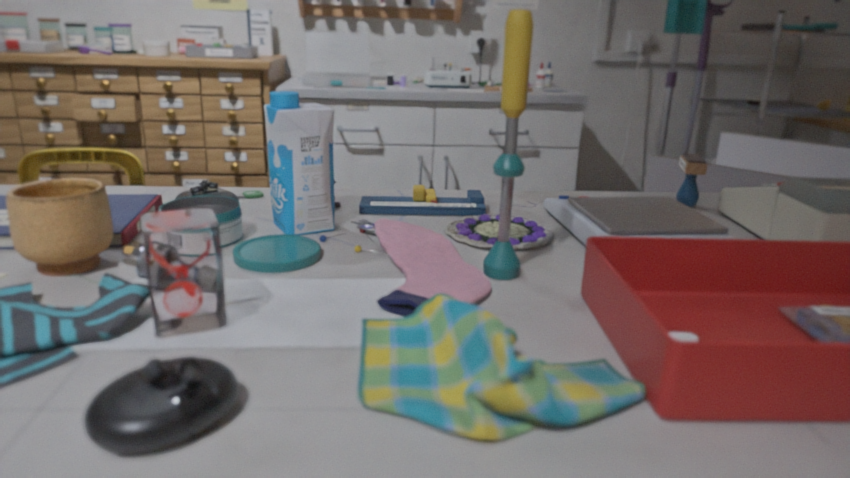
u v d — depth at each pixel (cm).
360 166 225.6
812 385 37.1
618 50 266.0
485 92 222.2
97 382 39.8
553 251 66.0
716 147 283.6
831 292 56.0
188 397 34.6
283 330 46.6
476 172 229.9
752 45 270.2
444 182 230.1
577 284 57.7
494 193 88.2
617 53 263.8
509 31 51.8
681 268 54.8
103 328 44.9
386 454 34.1
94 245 55.3
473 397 35.5
